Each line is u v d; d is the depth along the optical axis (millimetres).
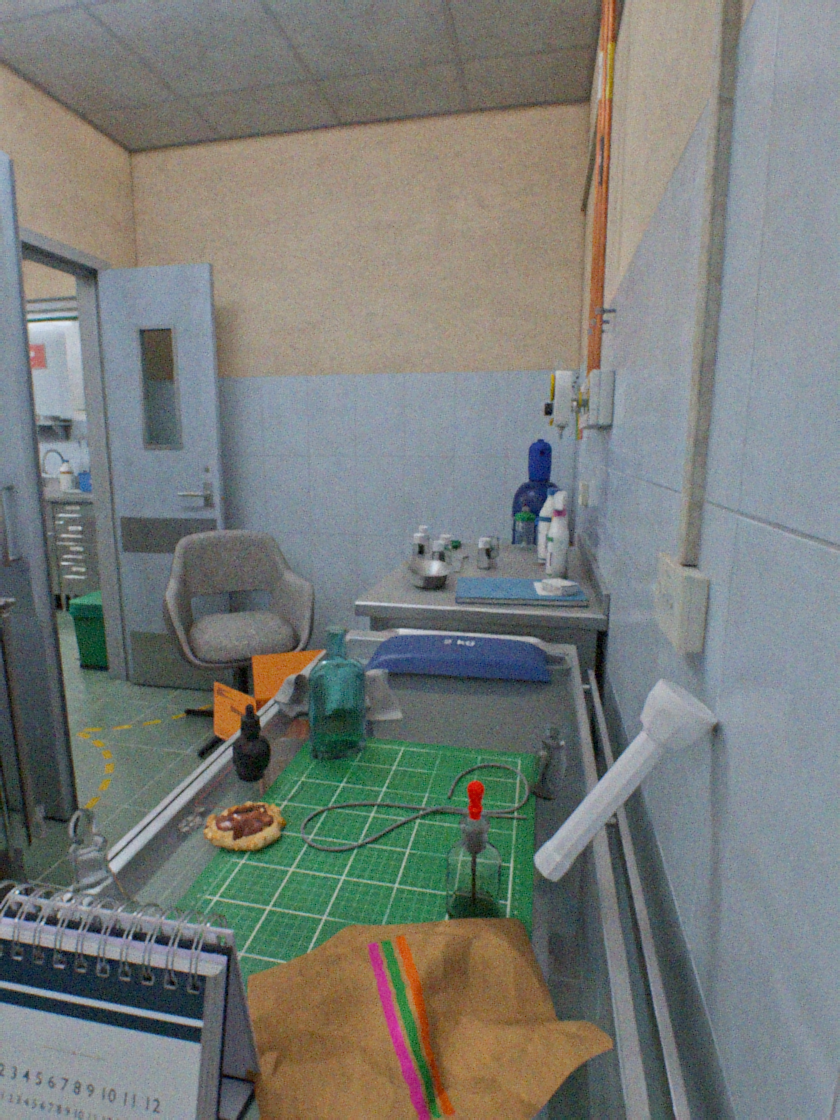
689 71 690
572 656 1151
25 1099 300
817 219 346
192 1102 287
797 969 330
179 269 2773
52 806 2025
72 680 3269
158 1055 293
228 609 3070
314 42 2203
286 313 3016
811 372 350
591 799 533
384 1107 342
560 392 1392
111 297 2854
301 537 3210
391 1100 342
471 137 2697
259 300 3033
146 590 3101
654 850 720
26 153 2422
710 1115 457
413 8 2025
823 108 339
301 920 501
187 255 3069
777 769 375
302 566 3238
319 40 2192
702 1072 485
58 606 4778
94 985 304
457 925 457
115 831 1984
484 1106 350
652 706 506
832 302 325
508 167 2688
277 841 603
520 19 2075
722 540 511
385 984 403
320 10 2034
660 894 676
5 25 2073
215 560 2790
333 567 3202
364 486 3088
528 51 2251
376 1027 381
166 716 2844
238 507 3255
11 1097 301
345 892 533
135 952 320
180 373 2861
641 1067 381
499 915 507
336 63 2331
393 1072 354
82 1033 301
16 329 1753
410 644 1097
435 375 2917
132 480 3004
